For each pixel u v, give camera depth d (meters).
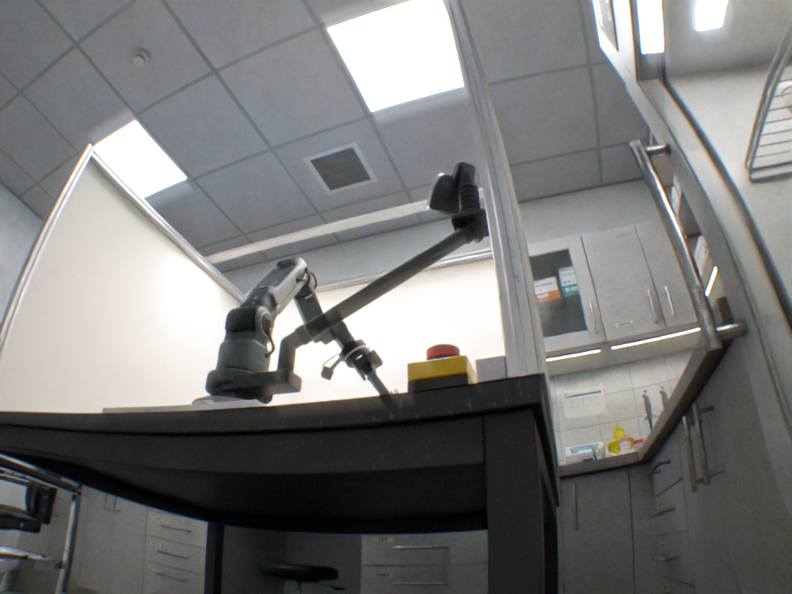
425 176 2.791
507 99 2.290
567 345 2.044
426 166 2.722
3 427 0.724
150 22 1.835
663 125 0.576
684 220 1.594
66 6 1.675
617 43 0.669
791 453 0.320
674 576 0.943
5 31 1.744
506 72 2.147
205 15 1.851
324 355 1.819
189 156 2.633
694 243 1.652
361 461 0.452
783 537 0.439
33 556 1.072
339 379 1.739
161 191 2.877
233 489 0.941
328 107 2.370
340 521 1.389
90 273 1.295
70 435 0.628
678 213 1.564
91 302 1.283
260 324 0.786
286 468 0.475
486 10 1.856
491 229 0.530
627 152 2.519
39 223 3.019
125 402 1.340
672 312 1.909
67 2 1.659
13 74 1.946
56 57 1.902
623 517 1.331
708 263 1.332
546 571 1.092
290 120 2.439
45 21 1.722
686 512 0.876
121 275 1.429
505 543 0.361
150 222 1.602
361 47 2.059
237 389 0.696
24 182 2.683
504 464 0.401
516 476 0.391
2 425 0.730
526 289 0.475
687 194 0.554
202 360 1.762
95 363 1.255
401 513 1.190
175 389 1.583
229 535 1.929
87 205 1.308
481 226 0.752
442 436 0.437
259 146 2.592
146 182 2.799
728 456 0.620
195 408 0.564
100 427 0.595
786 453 0.329
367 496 0.906
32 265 1.049
